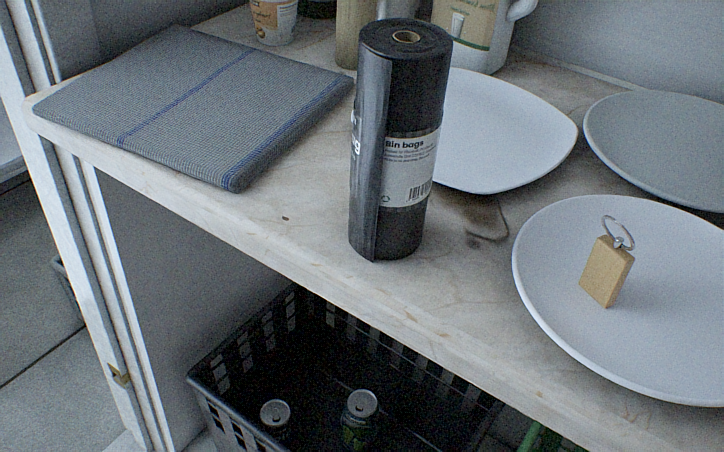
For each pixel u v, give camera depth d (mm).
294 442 1223
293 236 510
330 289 493
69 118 598
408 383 1193
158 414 1140
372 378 1258
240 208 532
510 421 1197
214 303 1077
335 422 1261
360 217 473
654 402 411
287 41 767
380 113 403
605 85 742
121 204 796
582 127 667
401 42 396
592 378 422
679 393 393
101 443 1283
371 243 479
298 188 558
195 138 583
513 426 1200
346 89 686
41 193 869
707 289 482
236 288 1117
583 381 420
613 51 733
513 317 459
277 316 1178
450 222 536
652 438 391
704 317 460
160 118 607
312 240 508
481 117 654
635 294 474
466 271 492
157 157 564
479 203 556
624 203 536
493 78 700
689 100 680
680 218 526
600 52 743
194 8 820
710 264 499
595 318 452
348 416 1131
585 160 620
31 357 1429
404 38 410
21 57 688
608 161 576
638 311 461
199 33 747
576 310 456
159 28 786
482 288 479
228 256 1052
